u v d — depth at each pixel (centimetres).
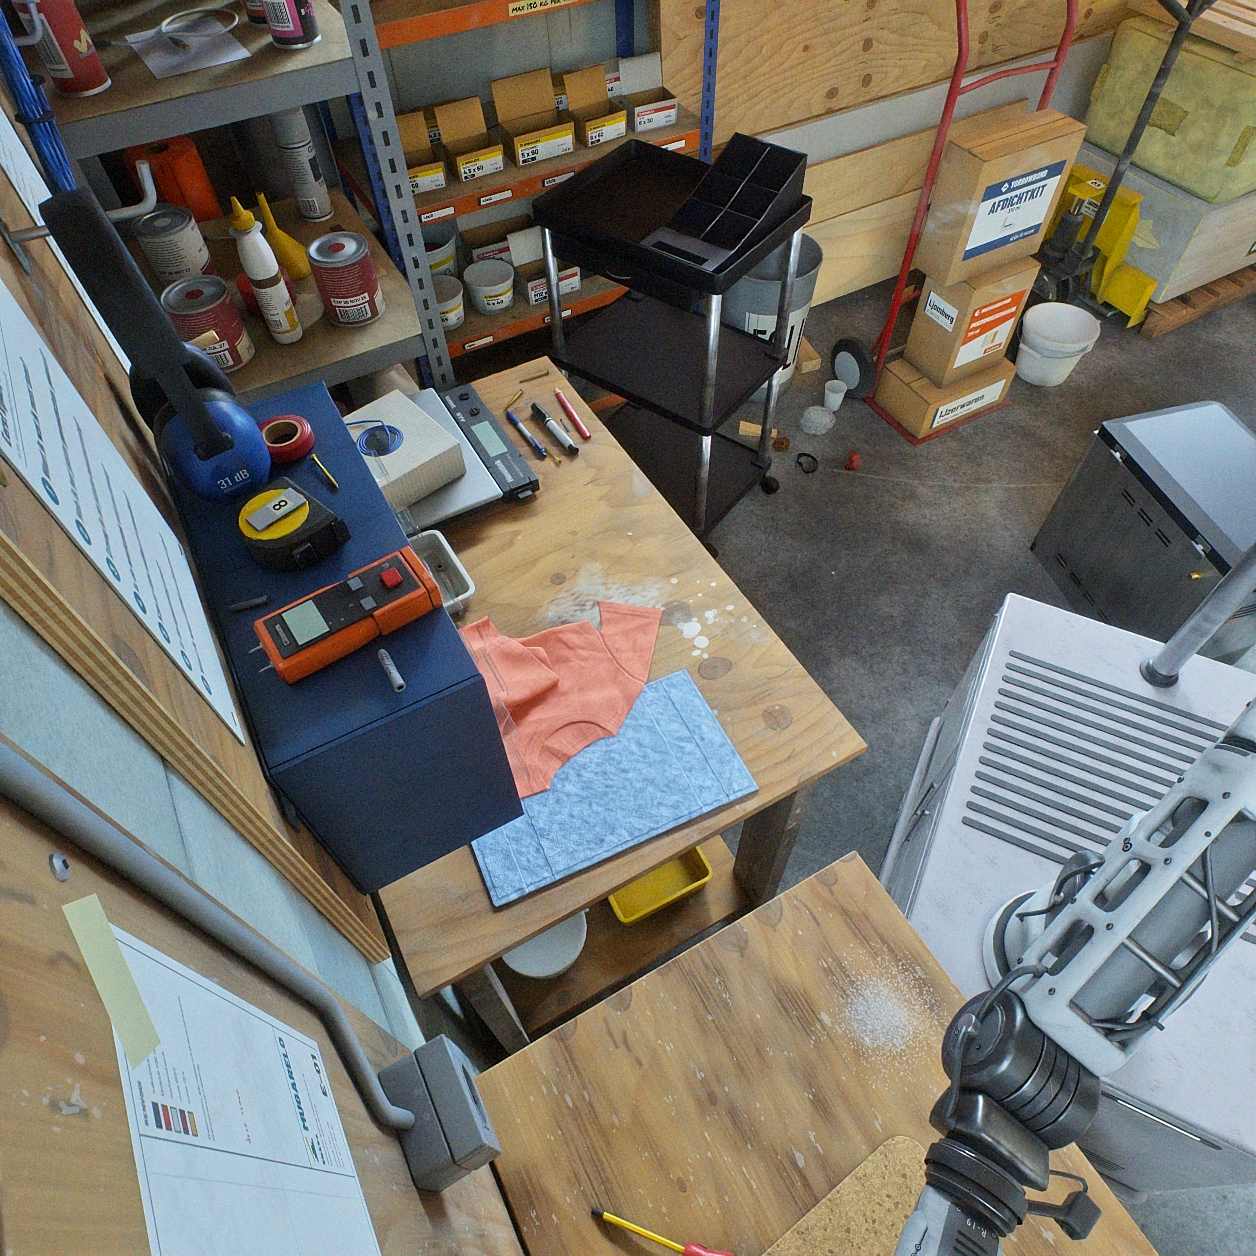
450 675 64.2
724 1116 82.6
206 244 164.6
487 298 226.3
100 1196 19.4
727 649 115.6
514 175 202.6
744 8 230.1
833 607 227.0
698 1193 78.9
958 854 122.2
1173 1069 105.2
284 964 39.2
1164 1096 103.5
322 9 122.0
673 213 179.6
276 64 110.5
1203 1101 103.1
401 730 63.4
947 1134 58.4
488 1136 51.8
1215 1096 103.4
